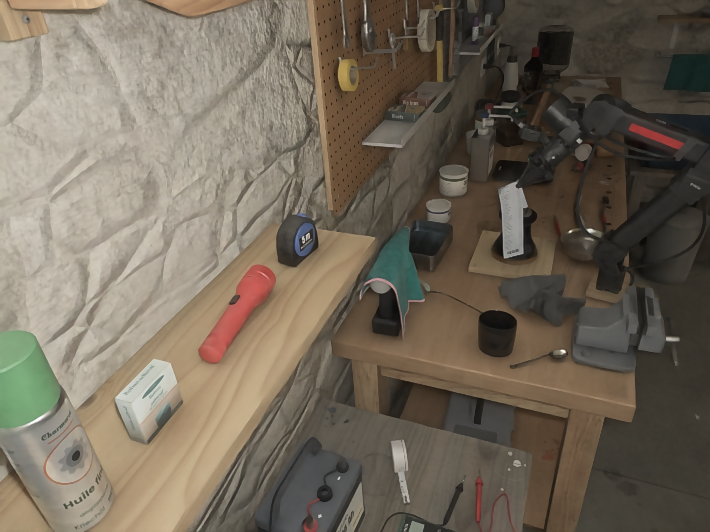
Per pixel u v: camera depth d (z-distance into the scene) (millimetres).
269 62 897
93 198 603
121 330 672
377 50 1214
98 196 609
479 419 1676
